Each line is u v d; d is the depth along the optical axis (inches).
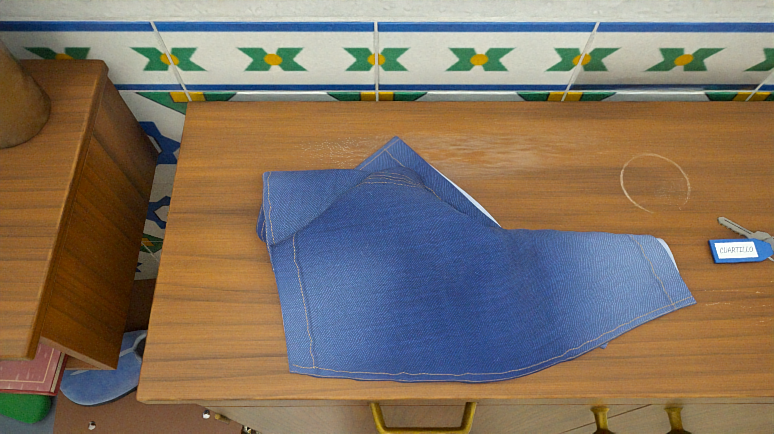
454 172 22.07
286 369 18.82
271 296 19.88
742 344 19.31
